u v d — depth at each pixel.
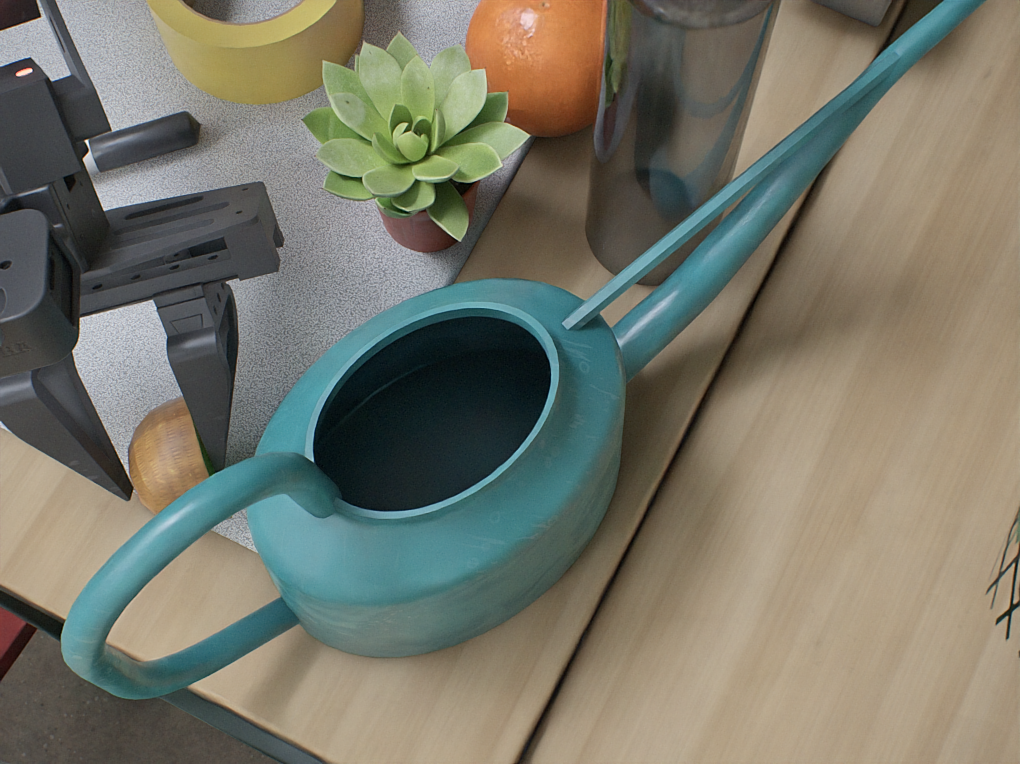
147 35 0.716
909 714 0.607
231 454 0.639
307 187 0.684
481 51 0.636
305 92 0.701
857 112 0.554
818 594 0.625
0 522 0.632
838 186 0.694
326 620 0.554
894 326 0.668
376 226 0.676
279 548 0.519
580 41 0.622
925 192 0.692
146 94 0.704
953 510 0.637
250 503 0.445
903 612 0.622
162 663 0.545
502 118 0.616
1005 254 0.679
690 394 0.646
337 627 0.559
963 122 0.704
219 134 0.695
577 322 0.538
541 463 0.518
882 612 0.622
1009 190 0.691
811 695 0.610
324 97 0.701
